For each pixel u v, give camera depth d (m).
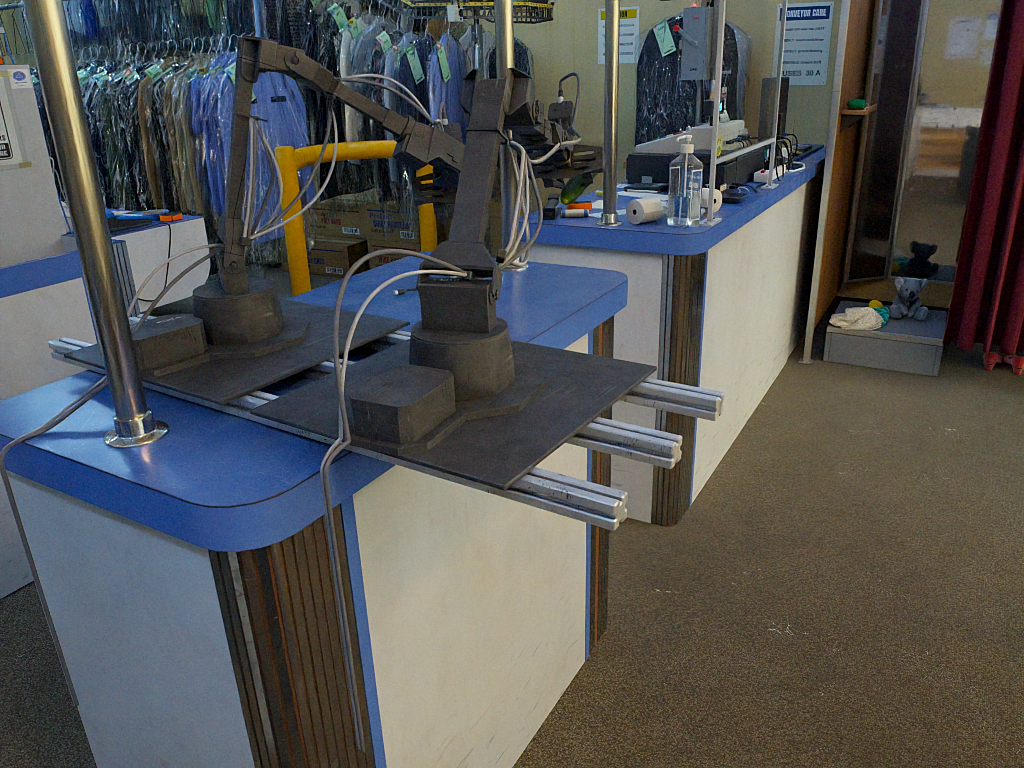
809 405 3.255
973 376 3.493
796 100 4.144
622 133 4.680
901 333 3.551
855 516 2.457
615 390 0.996
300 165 3.248
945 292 4.097
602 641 1.962
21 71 2.276
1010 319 3.197
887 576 2.166
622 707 1.756
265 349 1.165
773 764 1.596
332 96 1.160
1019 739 1.624
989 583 2.118
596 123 4.739
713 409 0.986
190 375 1.092
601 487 0.781
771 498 2.575
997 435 2.944
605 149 2.141
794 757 1.610
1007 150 3.001
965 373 3.529
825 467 2.758
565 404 0.960
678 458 0.886
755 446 2.926
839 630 1.967
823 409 3.214
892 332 3.567
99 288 0.909
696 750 1.637
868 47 3.840
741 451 2.892
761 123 3.092
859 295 4.320
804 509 2.506
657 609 2.070
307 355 1.154
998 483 2.613
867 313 3.630
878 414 3.152
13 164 2.302
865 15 3.591
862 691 1.772
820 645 1.919
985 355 3.541
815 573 2.191
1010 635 1.923
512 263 1.034
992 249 3.230
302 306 1.398
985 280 3.280
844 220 4.042
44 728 1.735
